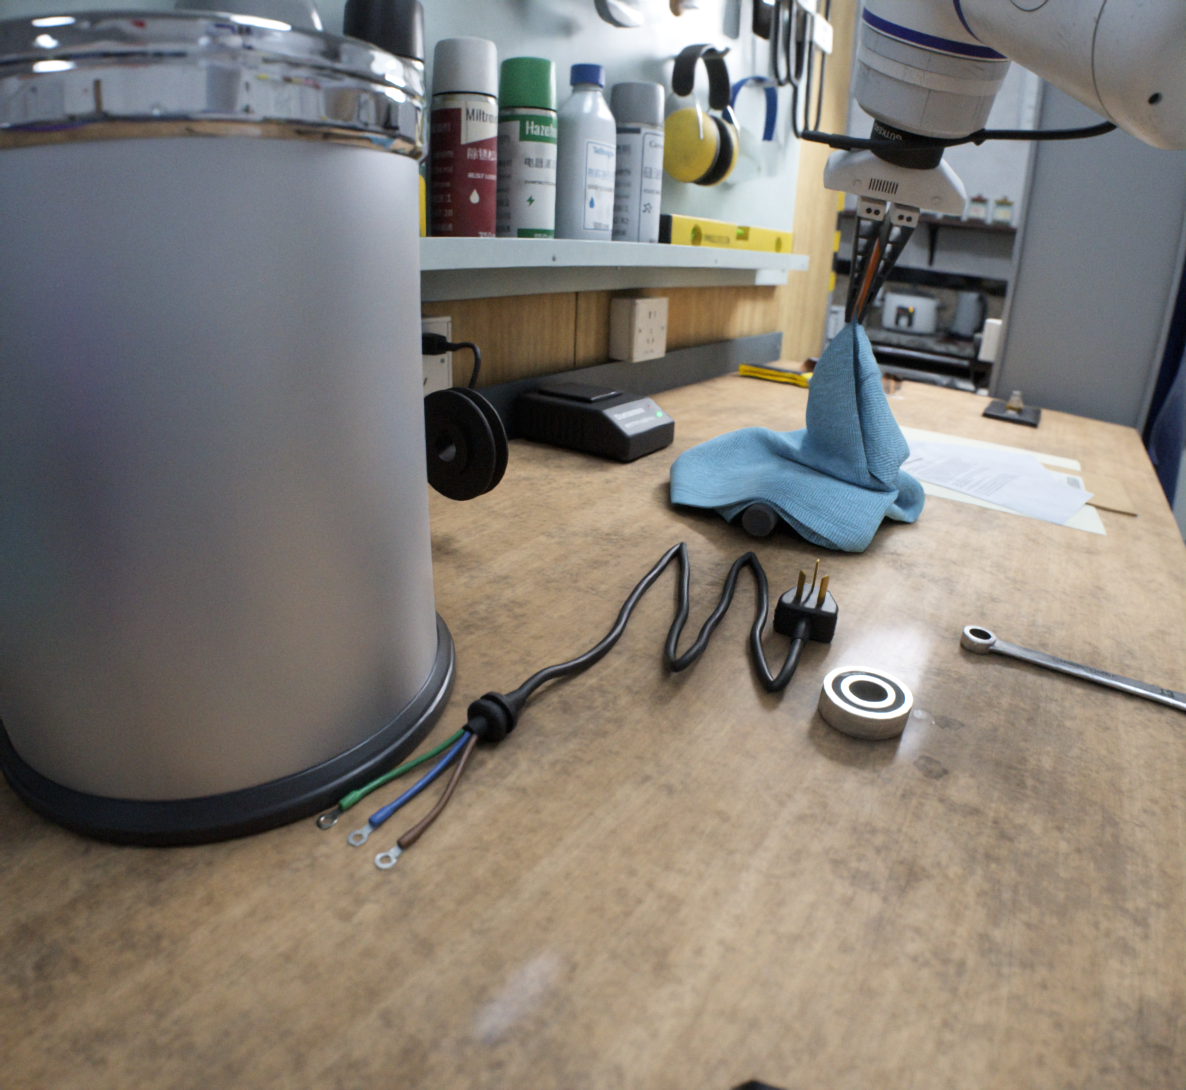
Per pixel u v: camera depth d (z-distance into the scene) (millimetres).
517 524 573
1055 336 1196
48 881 226
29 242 166
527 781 305
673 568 510
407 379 284
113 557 209
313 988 205
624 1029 201
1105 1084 173
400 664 312
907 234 483
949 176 439
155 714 236
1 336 174
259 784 265
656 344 987
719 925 239
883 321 2972
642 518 596
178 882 236
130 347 188
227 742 252
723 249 928
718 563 521
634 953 227
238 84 174
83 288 176
